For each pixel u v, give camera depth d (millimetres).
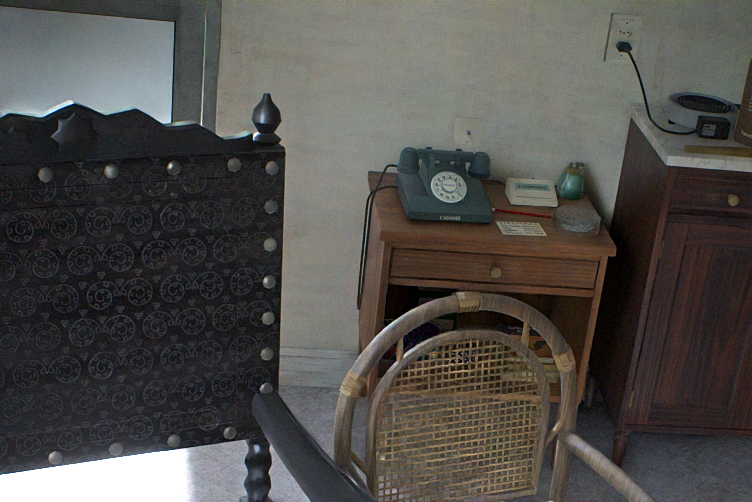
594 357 3865
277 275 2263
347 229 3710
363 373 2324
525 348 2465
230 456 3529
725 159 3301
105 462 3434
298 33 3458
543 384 2507
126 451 2250
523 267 3376
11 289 2065
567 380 2524
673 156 3276
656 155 3405
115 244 2115
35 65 3541
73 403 2175
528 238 3347
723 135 3387
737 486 3711
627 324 3572
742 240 3414
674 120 3455
